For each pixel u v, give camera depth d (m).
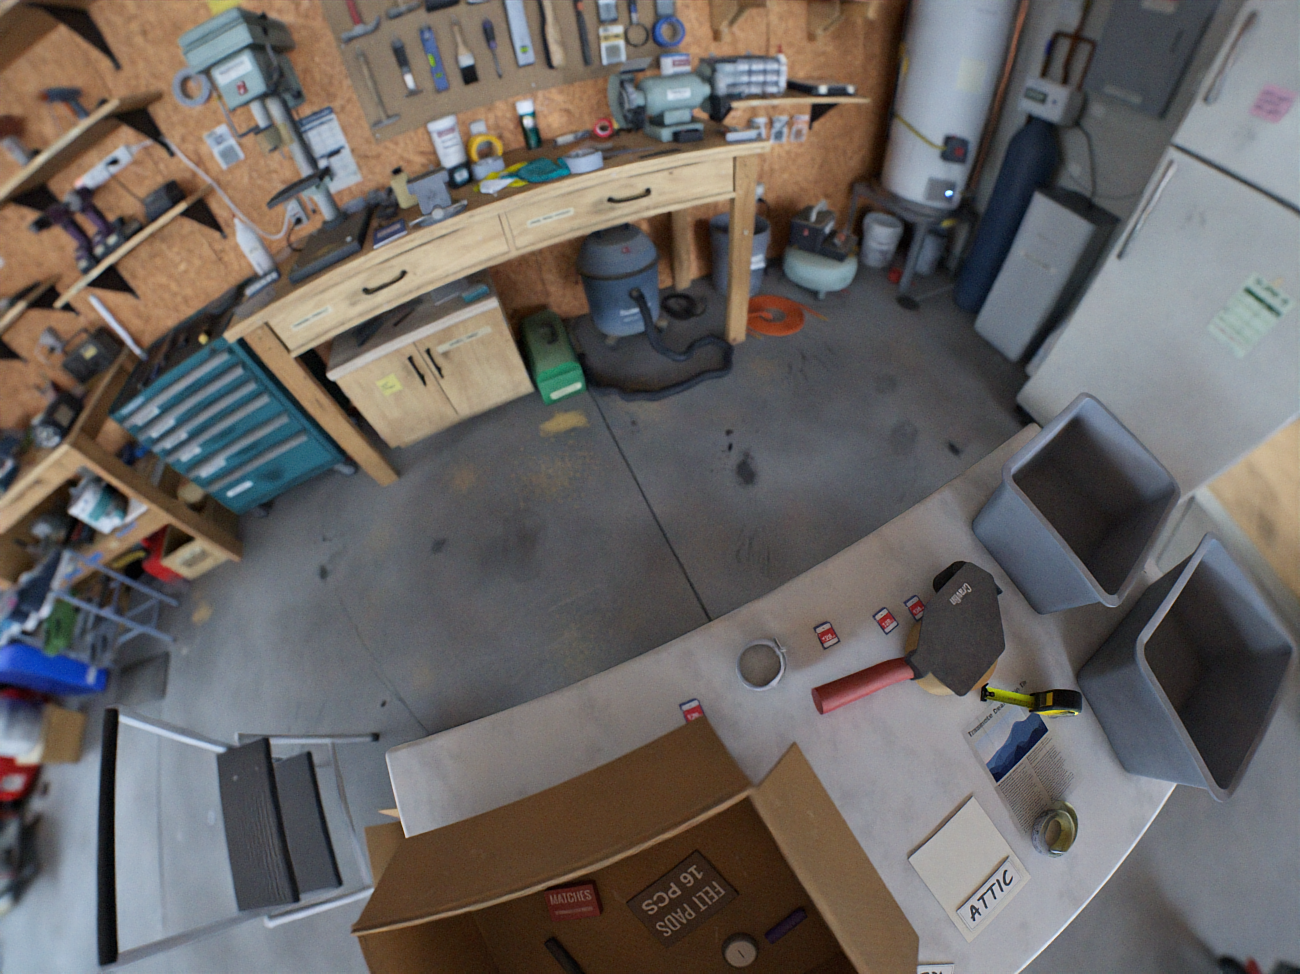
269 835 0.535
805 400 1.661
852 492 1.405
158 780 0.881
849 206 2.195
